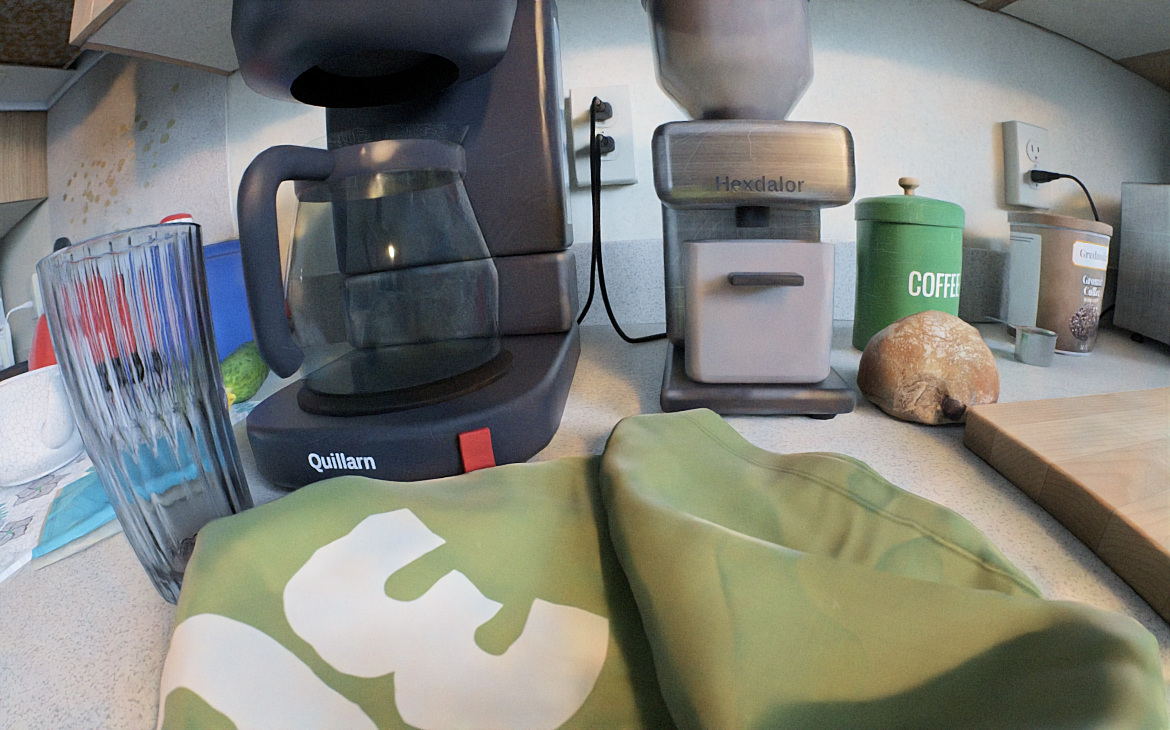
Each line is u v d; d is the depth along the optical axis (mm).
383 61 225
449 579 131
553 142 312
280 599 106
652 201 546
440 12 172
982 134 450
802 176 231
